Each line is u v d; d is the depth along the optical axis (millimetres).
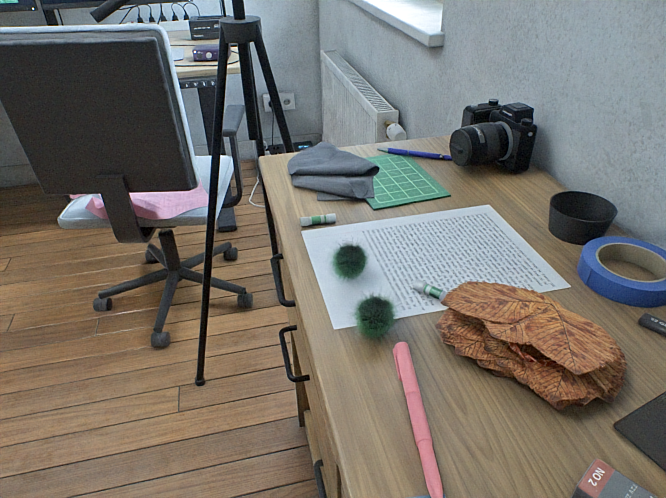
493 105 888
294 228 727
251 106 1162
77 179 1308
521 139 820
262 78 2621
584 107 767
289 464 1290
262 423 1397
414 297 593
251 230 2225
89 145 1246
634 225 704
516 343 502
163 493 1232
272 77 1103
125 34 1104
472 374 496
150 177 1309
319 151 939
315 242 694
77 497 1228
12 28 1100
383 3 1557
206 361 1588
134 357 1608
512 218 738
